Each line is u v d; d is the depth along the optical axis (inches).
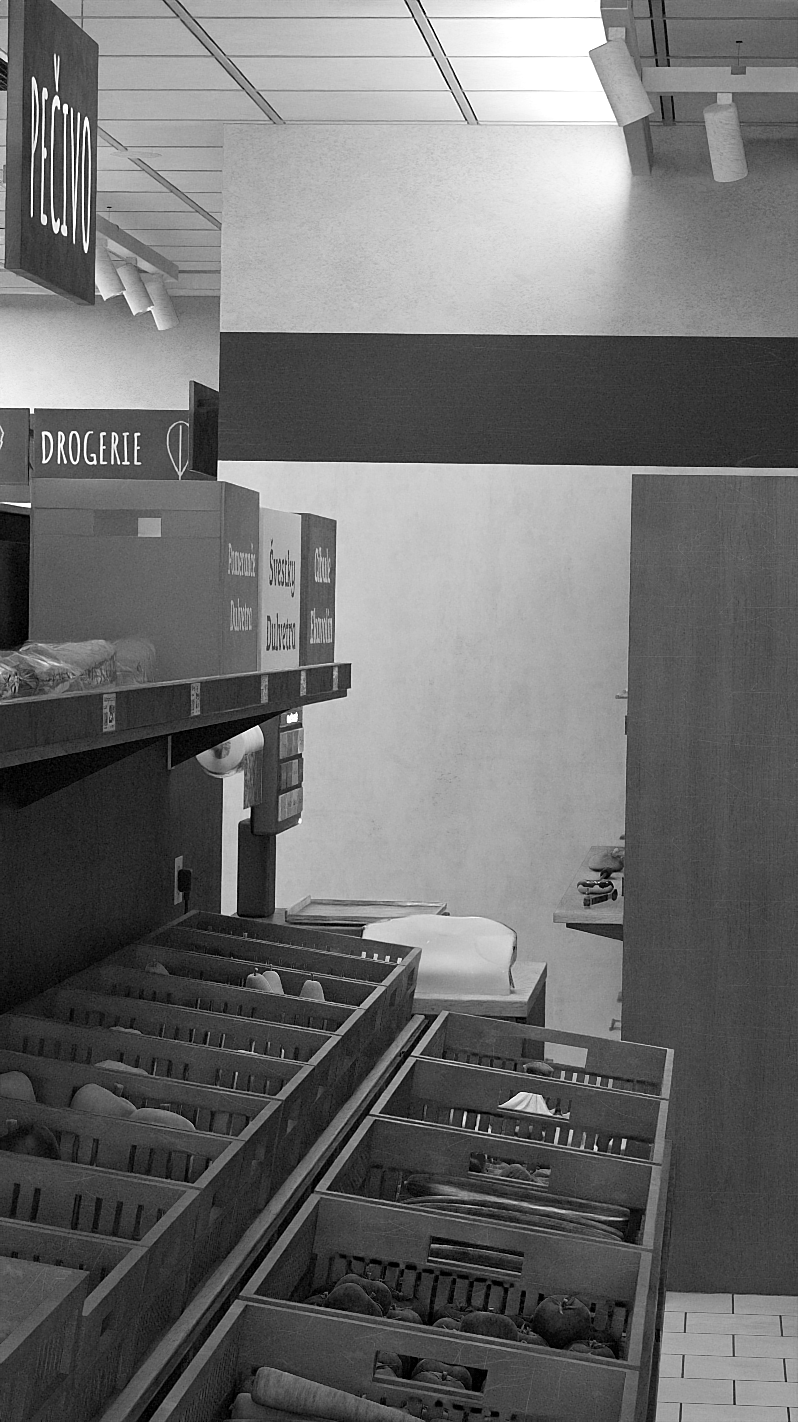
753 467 411.78
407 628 416.21
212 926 229.41
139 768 218.96
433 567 415.72
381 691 416.70
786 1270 305.36
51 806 190.29
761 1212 305.44
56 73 201.06
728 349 411.71
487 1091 203.32
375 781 417.04
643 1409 150.10
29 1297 106.69
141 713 146.17
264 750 240.69
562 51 358.81
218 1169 136.41
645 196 412.18
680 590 304.73
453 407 415.00
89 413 569.69
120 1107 151.25
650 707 305.24
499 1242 154.33
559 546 414.22
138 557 178.12
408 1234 154.75
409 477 415.72
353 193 415.49
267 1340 130.74
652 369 412.63
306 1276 154.39
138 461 569.12
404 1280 154.78
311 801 417.85
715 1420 257.37
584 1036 227.12
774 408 411.37
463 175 414.18
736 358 411.65
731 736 304.63
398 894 417.13
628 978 306.03
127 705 142.68
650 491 304.76
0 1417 97.06
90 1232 131.38
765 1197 305.37
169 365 597.64
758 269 411.13
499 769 415.58
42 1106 144.81
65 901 194.95
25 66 192.20
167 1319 130.06
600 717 414.27
